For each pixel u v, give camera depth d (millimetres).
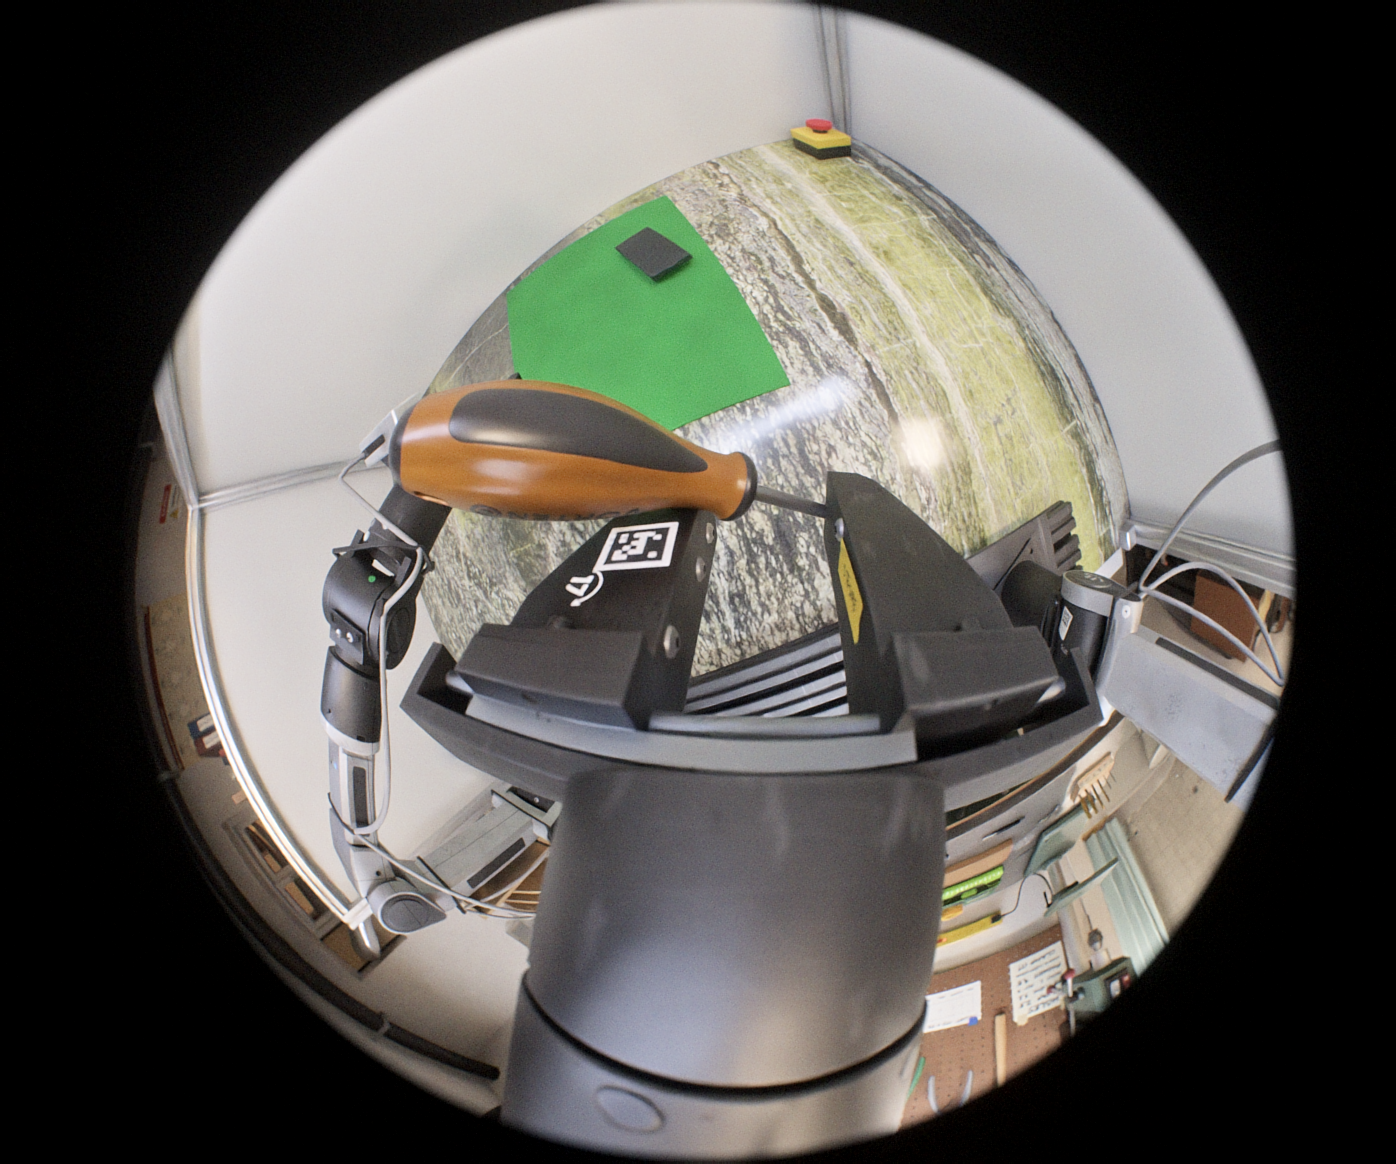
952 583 62
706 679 385
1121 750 602
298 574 265
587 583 75
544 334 362
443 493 57
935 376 256
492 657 51
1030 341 181
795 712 356
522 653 52
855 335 271
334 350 157
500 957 427
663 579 73
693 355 322
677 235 275
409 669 496
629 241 271
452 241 170
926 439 280
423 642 556
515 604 481
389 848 223
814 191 199
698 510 93
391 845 232
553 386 61
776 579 360
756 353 304
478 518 470
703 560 100
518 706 52
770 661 350
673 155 177
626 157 159
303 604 269
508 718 50
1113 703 75
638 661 51
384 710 102
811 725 50
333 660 103
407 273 163
